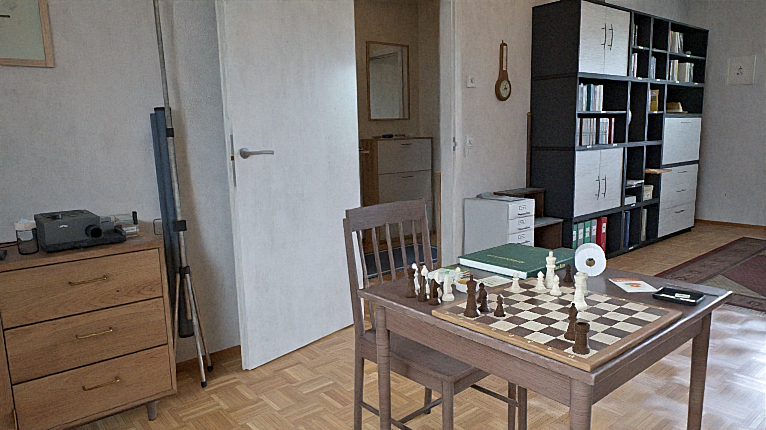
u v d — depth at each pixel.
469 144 3.699
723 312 3.132
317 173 2.758
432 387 1.521
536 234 4.110
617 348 0.990
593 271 1.508
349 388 2.326
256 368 2.549
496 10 3.740
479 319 1.157
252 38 2.368
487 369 1.166
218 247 2.610
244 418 2.103
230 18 2.271
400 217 1.905
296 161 2.636
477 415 2.079
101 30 2.180
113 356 1.938
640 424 1.987
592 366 0.928
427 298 1.331
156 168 2.320
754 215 5.538
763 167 5.423
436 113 5.495
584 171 4.003
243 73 2.346
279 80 2.509
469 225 3.712
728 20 5.502
